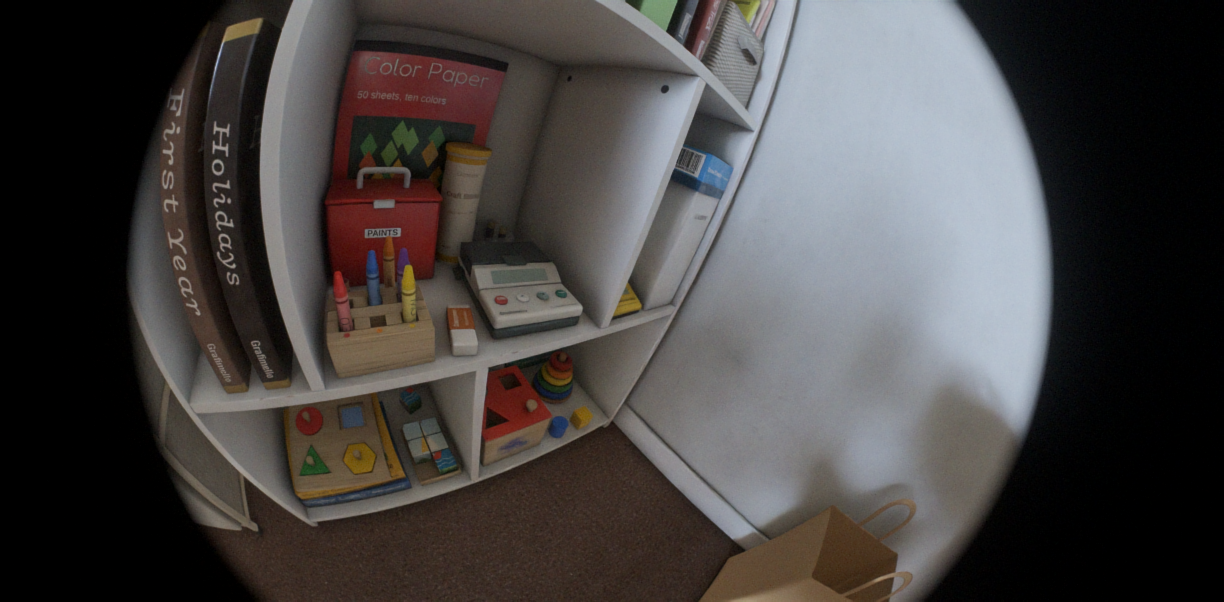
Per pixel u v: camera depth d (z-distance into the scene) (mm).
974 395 135
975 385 138
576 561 416
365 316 234
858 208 332
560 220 481
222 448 89
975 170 125
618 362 703
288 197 126
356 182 314
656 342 615
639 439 722
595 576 390
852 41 243
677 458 635
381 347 230
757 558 350
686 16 225
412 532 355
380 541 302
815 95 342
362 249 307
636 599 347
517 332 356
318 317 224
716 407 565
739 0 292
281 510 208
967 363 163
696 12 242
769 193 452
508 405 546
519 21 236
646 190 350
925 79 154
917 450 218
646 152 343
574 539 462
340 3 95
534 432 560
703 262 571
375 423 416
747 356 511
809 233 406
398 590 228
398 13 194
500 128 454
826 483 360
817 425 397
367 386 224
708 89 305
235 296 105
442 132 382
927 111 178
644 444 710
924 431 217
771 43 335
